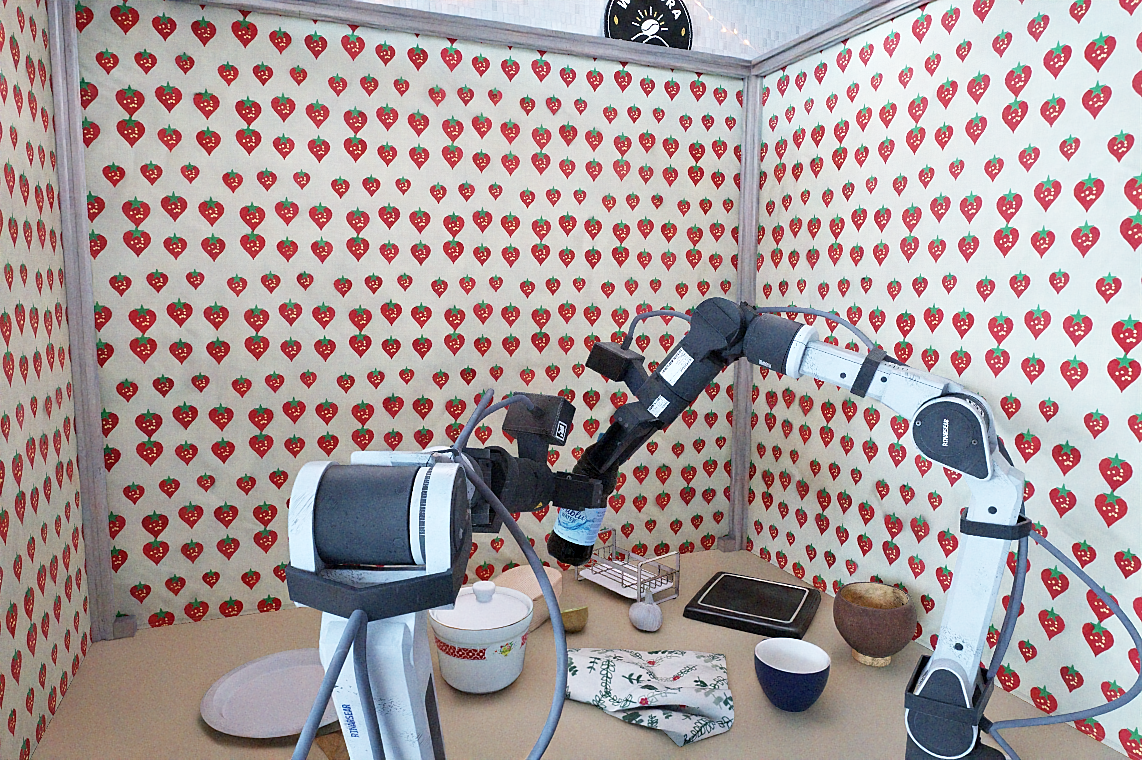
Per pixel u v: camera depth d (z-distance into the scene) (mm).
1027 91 970
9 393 850
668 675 1063
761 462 1549
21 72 928
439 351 1340
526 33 1311
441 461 463
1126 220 862
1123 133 861
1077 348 922
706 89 1482
